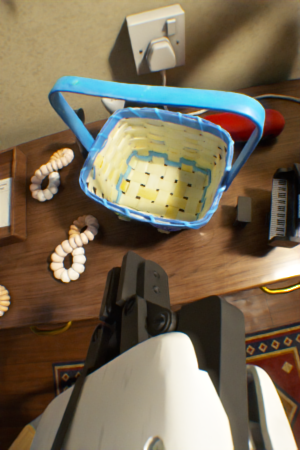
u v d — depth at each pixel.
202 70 0.441
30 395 1.052
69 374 1.057
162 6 0.322
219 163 0.333
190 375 0.051
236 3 0.329
